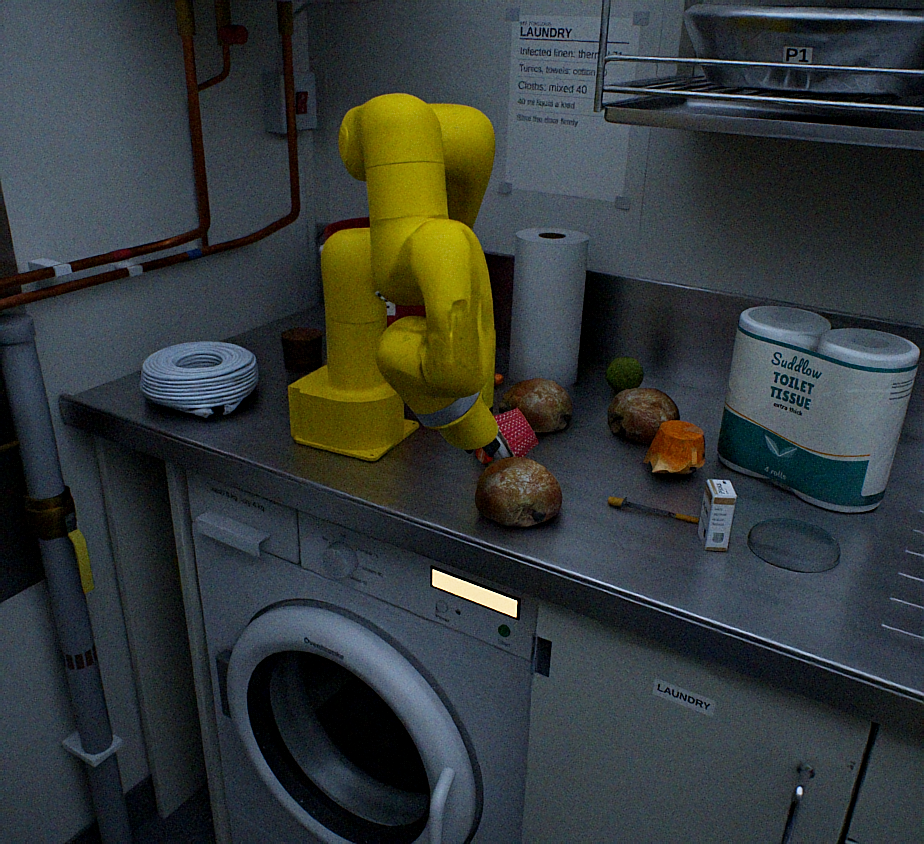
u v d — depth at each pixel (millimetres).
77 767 1564
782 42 958
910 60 942
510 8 1382
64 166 1261
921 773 839
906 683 795
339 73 1591
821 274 1284
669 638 904
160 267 1409
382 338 915
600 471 1166
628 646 968
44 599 1416
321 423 1189
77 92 1250
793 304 1309
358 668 1205
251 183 1572
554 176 1444
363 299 1127
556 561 973
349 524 1096
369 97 1576
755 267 1329
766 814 951
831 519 1069
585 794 1084
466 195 1028
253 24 1487
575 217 1452
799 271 1298
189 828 1735
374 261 898
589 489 1122
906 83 965
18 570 1357
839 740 872
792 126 963
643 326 1443
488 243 1555
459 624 1135
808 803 918
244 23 1470
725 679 917
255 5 1481
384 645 1212
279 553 1276
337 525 1190
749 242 1321
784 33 950
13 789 1457
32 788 1490
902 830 871
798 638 862
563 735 1067
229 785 1597
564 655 1021
